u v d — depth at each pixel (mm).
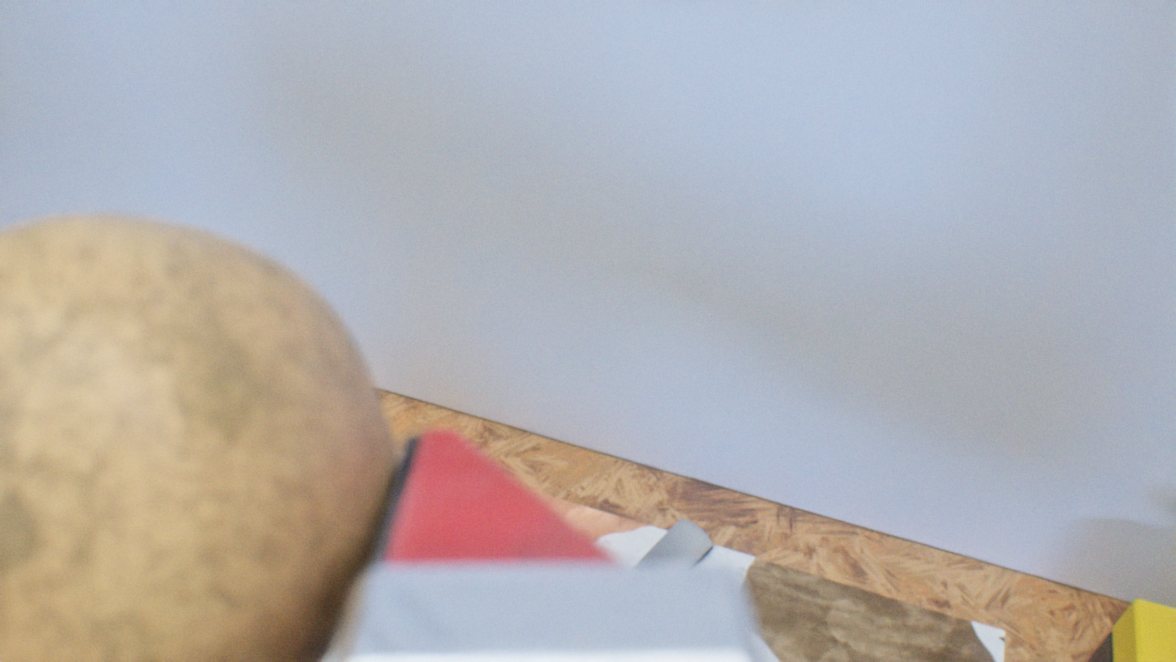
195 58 360
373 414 92
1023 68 264
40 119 413
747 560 400
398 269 402
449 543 78
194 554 70
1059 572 392
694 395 393
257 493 73
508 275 383
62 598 68
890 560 403
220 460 71
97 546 68
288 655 78
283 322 82
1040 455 354
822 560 402
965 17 260
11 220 471
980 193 293
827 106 290
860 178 303
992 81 269
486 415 449
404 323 424
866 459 386
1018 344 325
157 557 69
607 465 434
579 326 389
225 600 71
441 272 394
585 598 65
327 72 344
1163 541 362
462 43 318
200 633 70
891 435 372
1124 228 285
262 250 422
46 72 392
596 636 62
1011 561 398
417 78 333
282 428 76
